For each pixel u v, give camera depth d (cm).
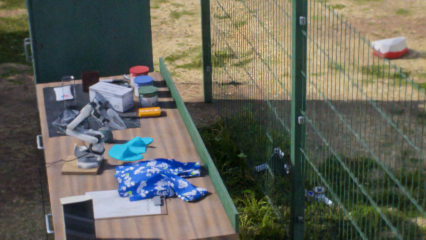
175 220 350.2
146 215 353.6
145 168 379.3
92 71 467.0
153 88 449.9
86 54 513.9
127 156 399.6
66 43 508.9
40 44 505.9
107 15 507.7
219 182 360.4
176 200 364.3
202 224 347.0
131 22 512.3
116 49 516.6
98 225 348.3
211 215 352.9
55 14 501.2
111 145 411.4
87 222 333.8
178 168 386.6
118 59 519.1
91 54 514.5
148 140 414.2
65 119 431.9
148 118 437.2
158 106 449.9
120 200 364.5
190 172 382.7
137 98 459.7
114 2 505.7
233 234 340.8
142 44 518.7
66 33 506.7
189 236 339.5
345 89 693.3
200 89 699.3
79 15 504.3
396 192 546.2
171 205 360.8
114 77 486.5
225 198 352.0
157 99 450.3
